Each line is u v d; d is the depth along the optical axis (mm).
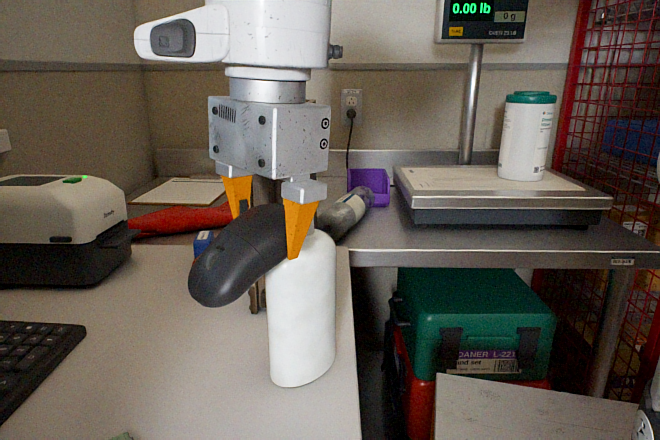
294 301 427
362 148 1483
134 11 1361
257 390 459
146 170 1451
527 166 1036
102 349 527
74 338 528
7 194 632
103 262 687
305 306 434
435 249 871
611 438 517
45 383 470
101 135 1171
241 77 301
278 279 418
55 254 647
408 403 1060
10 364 467
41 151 932
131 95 1342
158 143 1493
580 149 1314
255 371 488
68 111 1026
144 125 1434
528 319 959
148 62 1409
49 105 958
